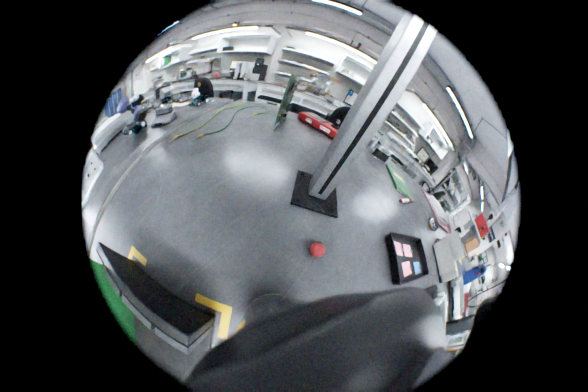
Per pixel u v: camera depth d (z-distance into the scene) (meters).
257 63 1.301
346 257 0.207
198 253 0.132
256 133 0.344
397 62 0.055
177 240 0.126
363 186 0.364
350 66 1.434
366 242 0.242
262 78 1.708
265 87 1.462
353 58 1.135
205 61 0.887
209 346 0.058
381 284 0.192
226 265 0.140
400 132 2.082
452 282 0.246
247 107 0.470
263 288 0.140
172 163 0.186
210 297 0.107
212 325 0.080
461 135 1.324
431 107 1.432
